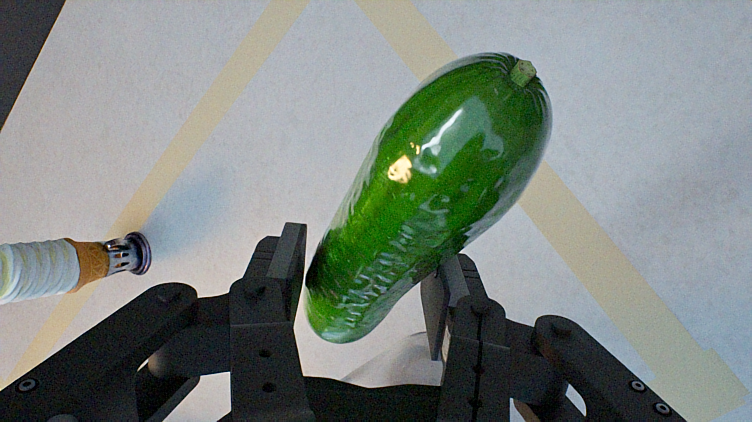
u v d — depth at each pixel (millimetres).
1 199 826
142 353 102
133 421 104
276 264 137
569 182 401
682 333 372
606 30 378
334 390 97
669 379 379
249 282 123
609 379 107
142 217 655
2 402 84
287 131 530
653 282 378
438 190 103
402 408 95
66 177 730
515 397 126
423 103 101
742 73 341
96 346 98
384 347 497
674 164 365
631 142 377
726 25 342
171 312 111
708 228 358
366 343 506
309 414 80
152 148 634
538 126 97
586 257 400
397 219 113
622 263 387
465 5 428
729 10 341
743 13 337
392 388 100
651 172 373
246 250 573
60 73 715
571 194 401
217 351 120
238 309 115
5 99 767
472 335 116
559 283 412
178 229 624
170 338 110
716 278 359
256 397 85
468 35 429
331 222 146
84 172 708
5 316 855
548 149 406
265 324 103
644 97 370
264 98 541
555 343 117
